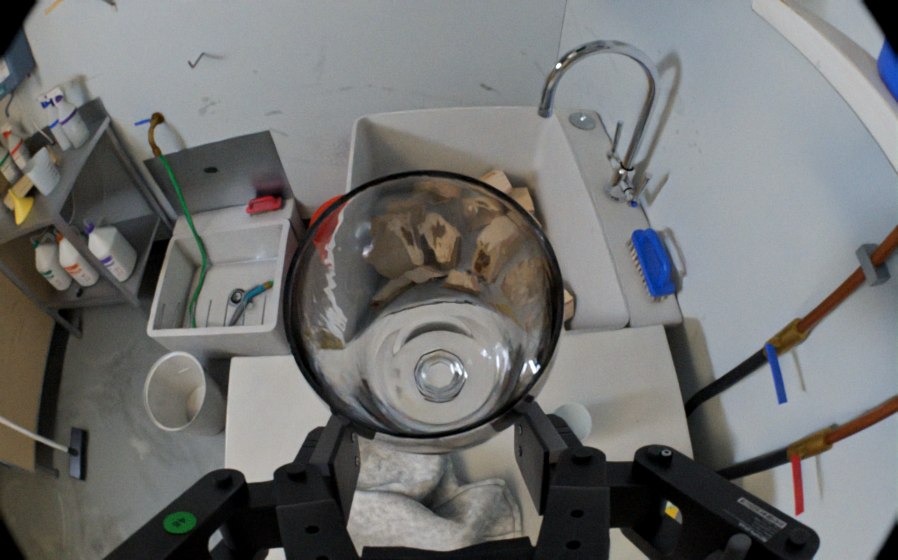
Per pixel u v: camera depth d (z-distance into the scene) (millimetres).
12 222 841
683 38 542
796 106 338
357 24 1048
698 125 573
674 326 706
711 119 533
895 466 185
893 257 223
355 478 124
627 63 767
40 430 1299
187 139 1297
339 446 108
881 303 246
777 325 438
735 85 450
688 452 499
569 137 922
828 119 288
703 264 623
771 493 409
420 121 990
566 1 1034
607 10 785
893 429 205
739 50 414
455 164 1119
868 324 267
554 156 1008
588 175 860
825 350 341
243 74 1123
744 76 423
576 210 901
